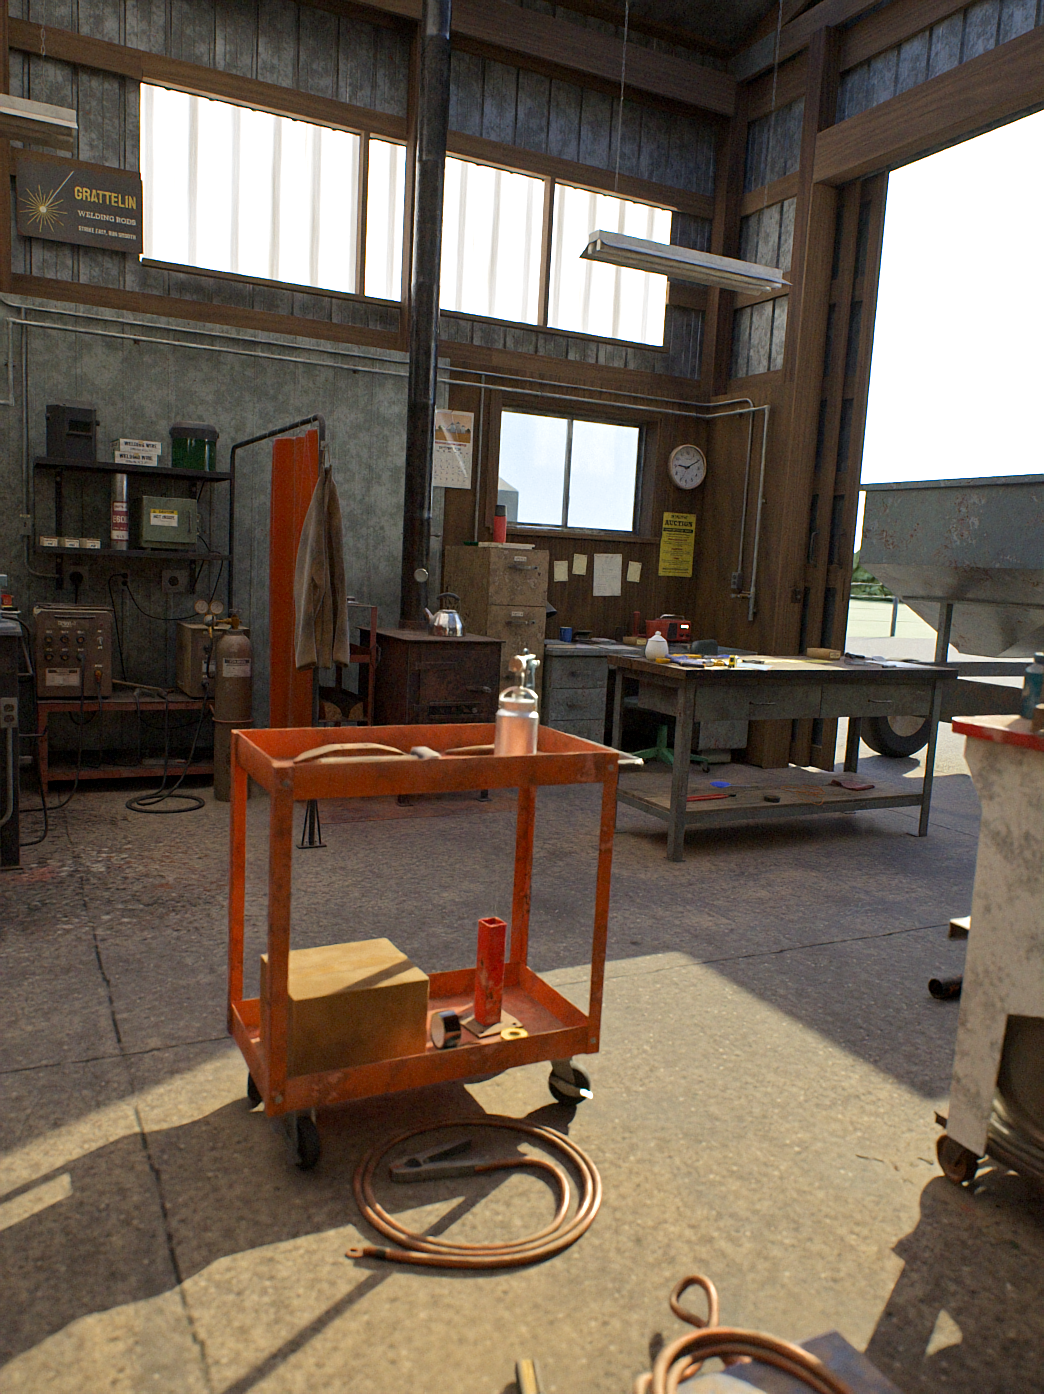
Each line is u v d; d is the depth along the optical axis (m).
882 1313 1.777
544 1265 1.853
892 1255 1.932
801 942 3.563
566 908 3.785
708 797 4.700
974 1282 1.869
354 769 2.025
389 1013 2.214
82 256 5.484
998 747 2.013
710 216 7.136
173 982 2.966
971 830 5.330
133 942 3.246
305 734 2.378
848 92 6.242
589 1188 2.062
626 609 7.097
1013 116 5.237
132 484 5.574
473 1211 1.996
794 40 6.465
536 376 6.551
